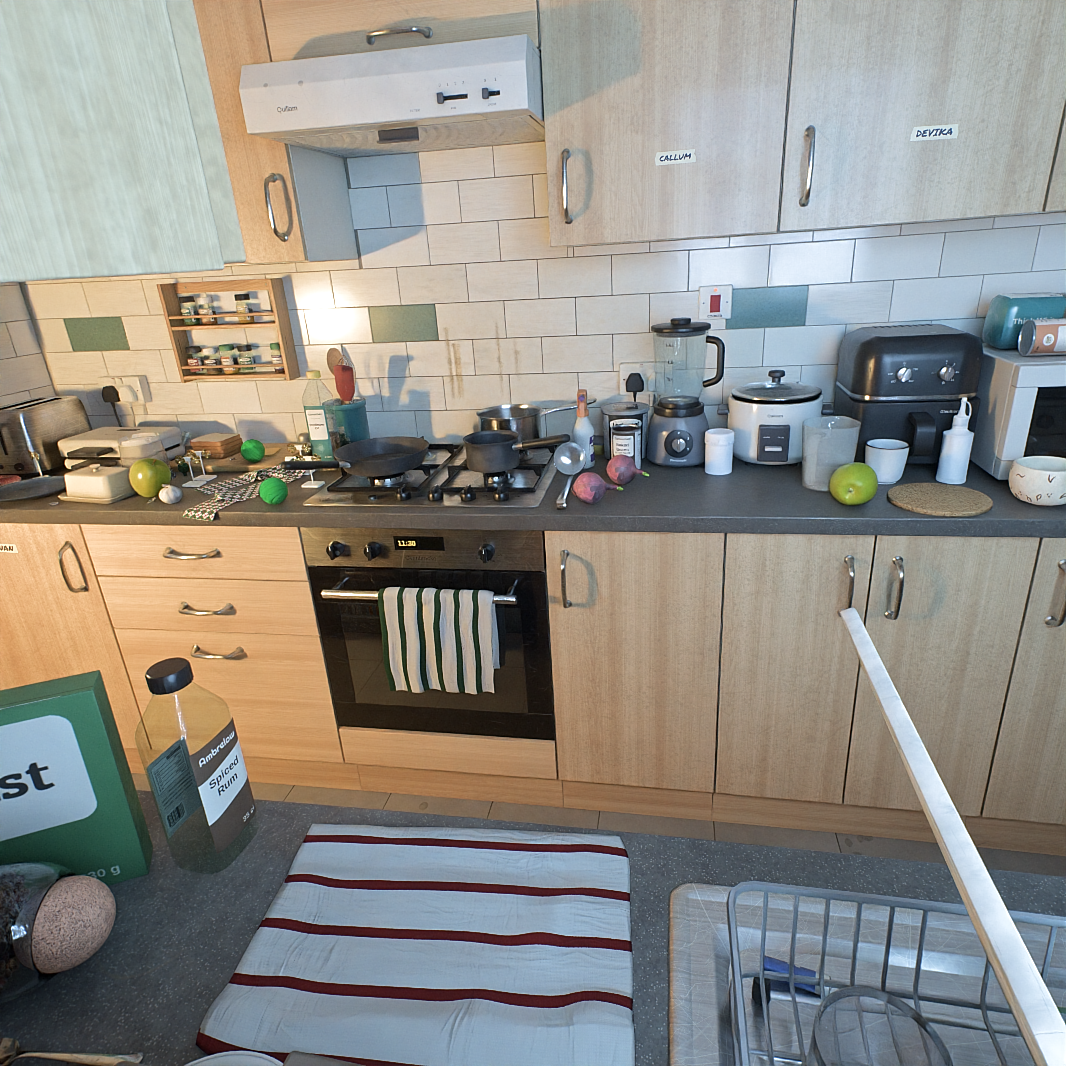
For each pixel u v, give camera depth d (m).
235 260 0.240
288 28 1.546
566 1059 0.501
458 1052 0.509
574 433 1.822
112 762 0.638
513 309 1.980
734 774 1.749
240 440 2.136
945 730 1.603
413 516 1.600
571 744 1.803
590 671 1.711
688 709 1.702
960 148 1.417
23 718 0.597
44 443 2.056
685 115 1.475
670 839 0.689
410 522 1.608
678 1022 0.527
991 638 1.504
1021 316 1.585
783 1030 0.526
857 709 1.622
